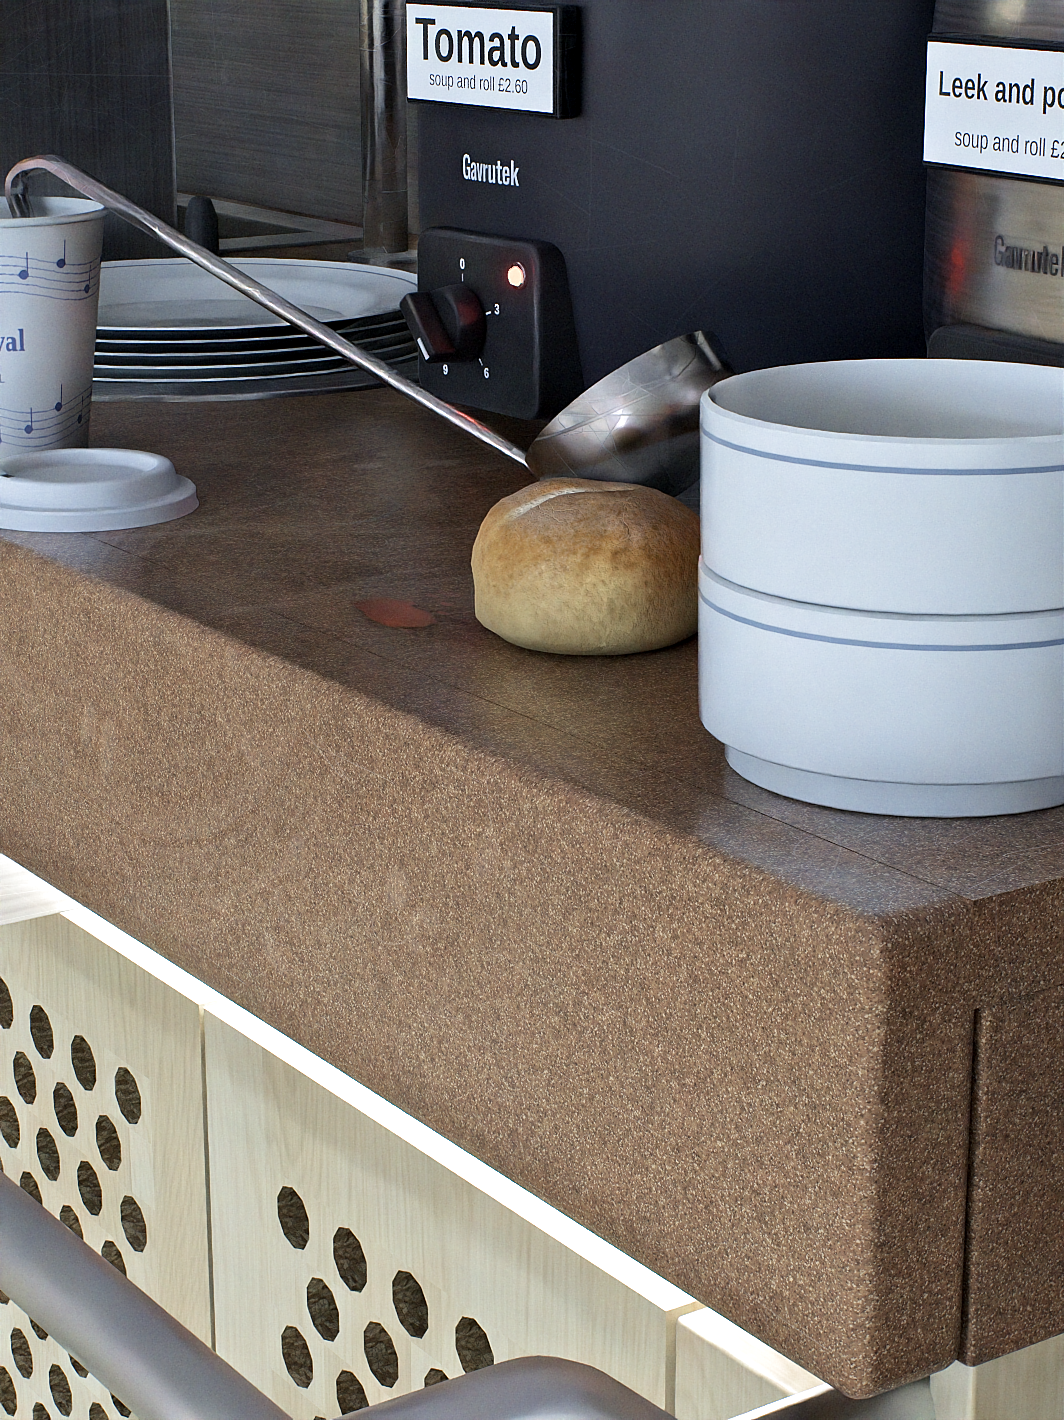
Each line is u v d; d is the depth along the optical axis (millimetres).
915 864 764
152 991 1184
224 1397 713
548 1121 859
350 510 1182
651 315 1221
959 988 742
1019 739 788
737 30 1175
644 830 797
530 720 892
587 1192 848
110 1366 747
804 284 1202
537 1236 963
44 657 1109
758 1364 873
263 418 1378
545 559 952
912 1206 751
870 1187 742
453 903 885
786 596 793
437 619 1012
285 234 2032
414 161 2041
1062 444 767
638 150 1200
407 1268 1041
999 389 880
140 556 1105
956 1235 763
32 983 1287
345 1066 960
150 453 1207
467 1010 888
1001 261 989
